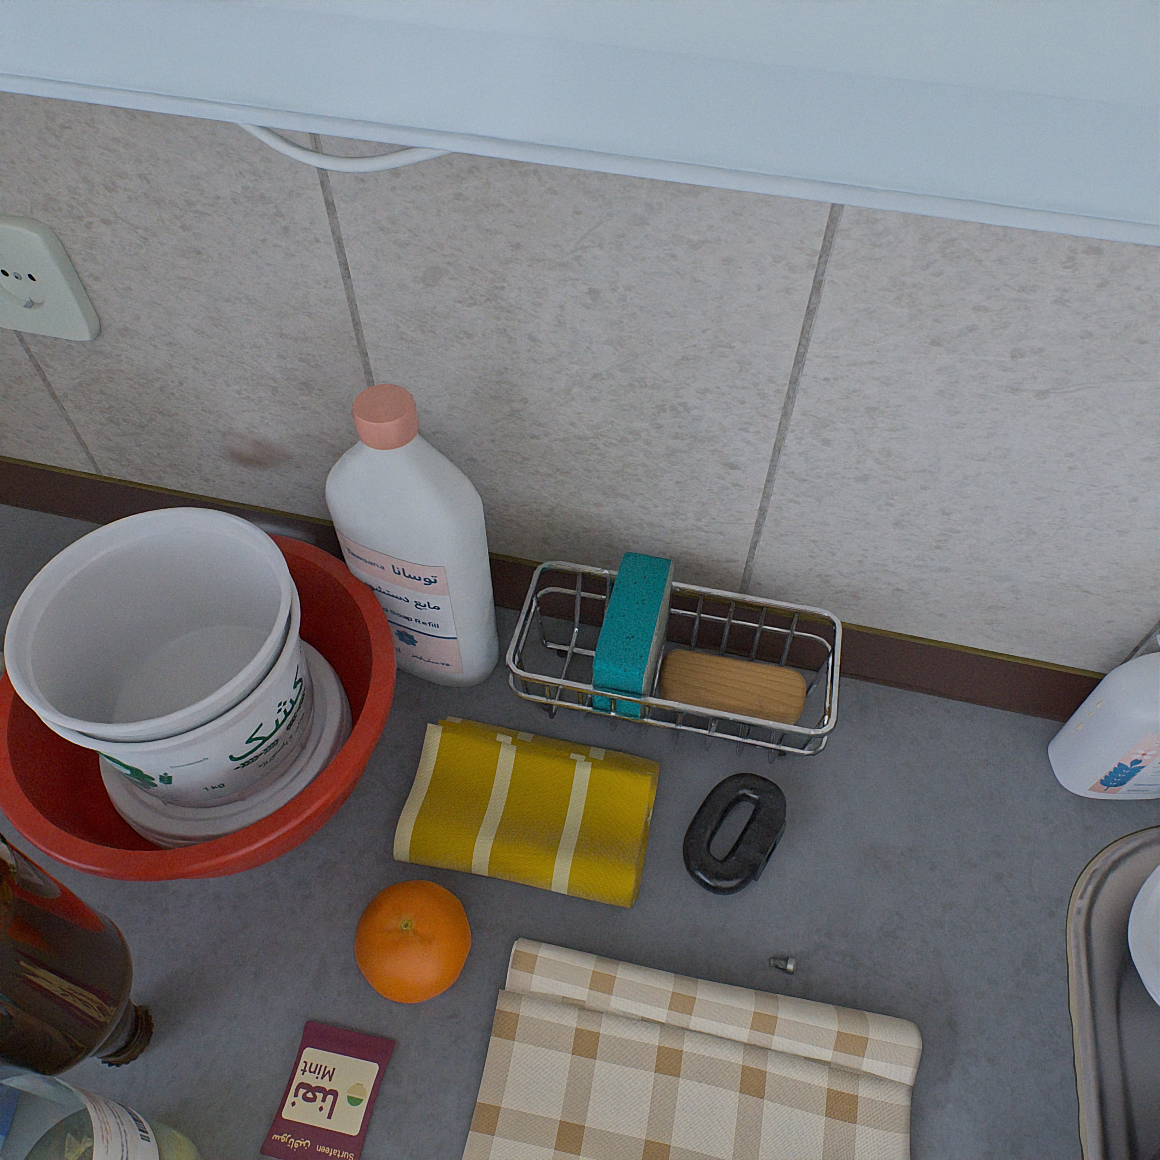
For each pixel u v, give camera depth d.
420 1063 0.499
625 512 0.609
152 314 0.572
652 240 0.449
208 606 0.571
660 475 0.574
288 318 0.547
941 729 0.626
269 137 0.382
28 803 0.483
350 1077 0.489
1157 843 0.574
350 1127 0.475
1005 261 0.415
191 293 0.550
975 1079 0.496
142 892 0.554
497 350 0.527
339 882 0.559
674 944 0.538
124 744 0.449
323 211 0.482
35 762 0.524
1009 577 0.570
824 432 0.516
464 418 0.577
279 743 0.522
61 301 0.566
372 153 0.449
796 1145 0.469
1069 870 0.567
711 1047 0.490
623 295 0.478
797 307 0.458
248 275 0.529
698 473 0.565
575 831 0.567
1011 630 0.608
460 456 0.605
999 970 0.531
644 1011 0.496
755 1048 0.489
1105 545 0.531
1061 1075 0.498
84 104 0.467
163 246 0.527
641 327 0.491
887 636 0.639
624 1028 0.494
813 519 0.572
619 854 0.554
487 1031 0.509
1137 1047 0.508
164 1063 0.498
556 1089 0.482
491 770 0.589
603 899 0.543
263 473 0.672
